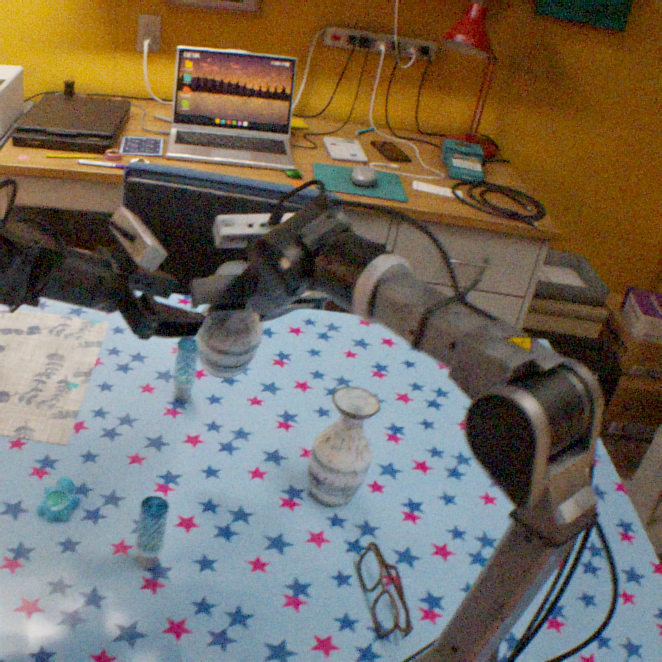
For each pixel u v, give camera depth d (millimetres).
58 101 2259
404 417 1172
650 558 916
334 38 2187
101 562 944
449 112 2260
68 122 2095
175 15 2286
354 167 2005
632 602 858
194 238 1549
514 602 533
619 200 2262
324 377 1256
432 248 1868
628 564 910
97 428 1149
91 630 862
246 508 1017
